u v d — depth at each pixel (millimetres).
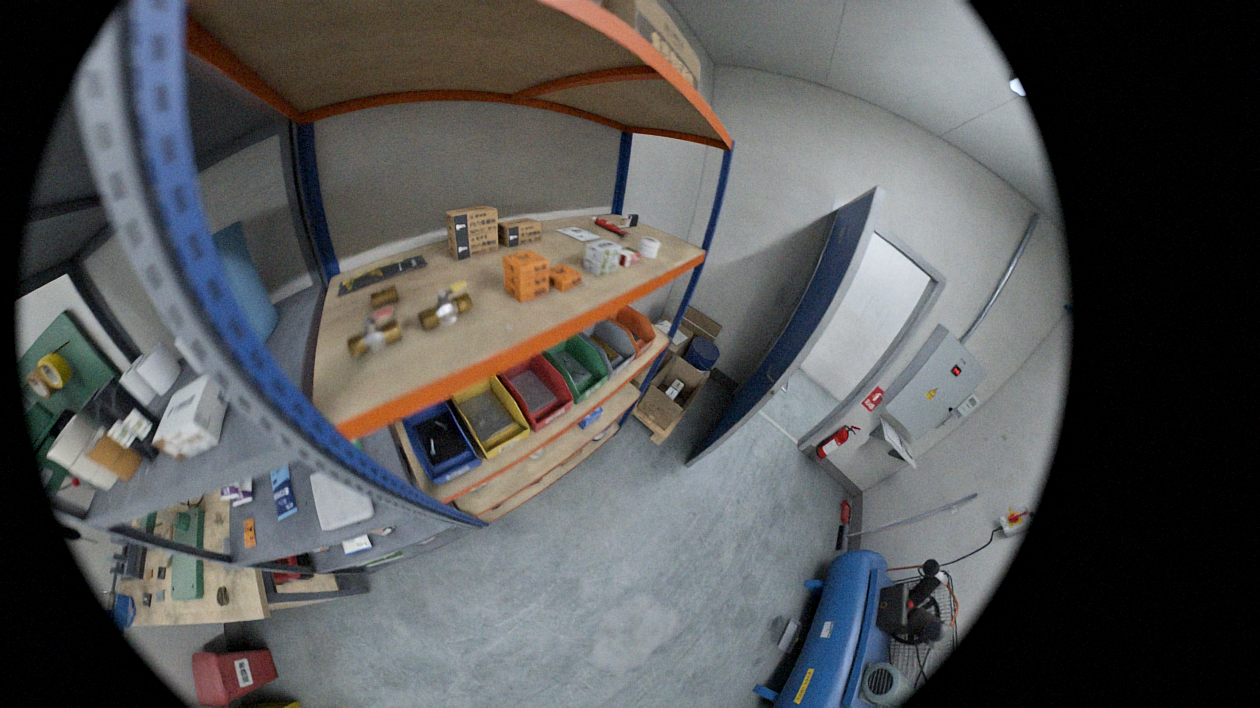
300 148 243
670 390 1636
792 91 496
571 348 925
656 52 174
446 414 679
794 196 939
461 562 835
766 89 656
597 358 818
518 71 322
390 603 458
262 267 304
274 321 294
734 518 938
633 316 1040
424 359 291
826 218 769
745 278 1558
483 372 315
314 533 250
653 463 1448
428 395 270
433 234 631
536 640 433
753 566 554
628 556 897
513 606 628
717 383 2053
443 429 635
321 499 330
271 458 126
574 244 655
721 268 1727
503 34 170
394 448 564
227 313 69
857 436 627
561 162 757
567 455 1030
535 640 433
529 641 425
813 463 1022
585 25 142
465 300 358
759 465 1237
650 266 578
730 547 758
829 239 776
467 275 478
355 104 278
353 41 88
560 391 759
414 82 296
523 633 472
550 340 377
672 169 1213
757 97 759
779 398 1786
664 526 1034
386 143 399
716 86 962
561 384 737
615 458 1505
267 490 259
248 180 182
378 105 318
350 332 315
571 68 297
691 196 1577
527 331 350
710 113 334
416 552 771
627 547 951
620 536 1022
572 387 739
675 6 384
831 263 615
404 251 587
